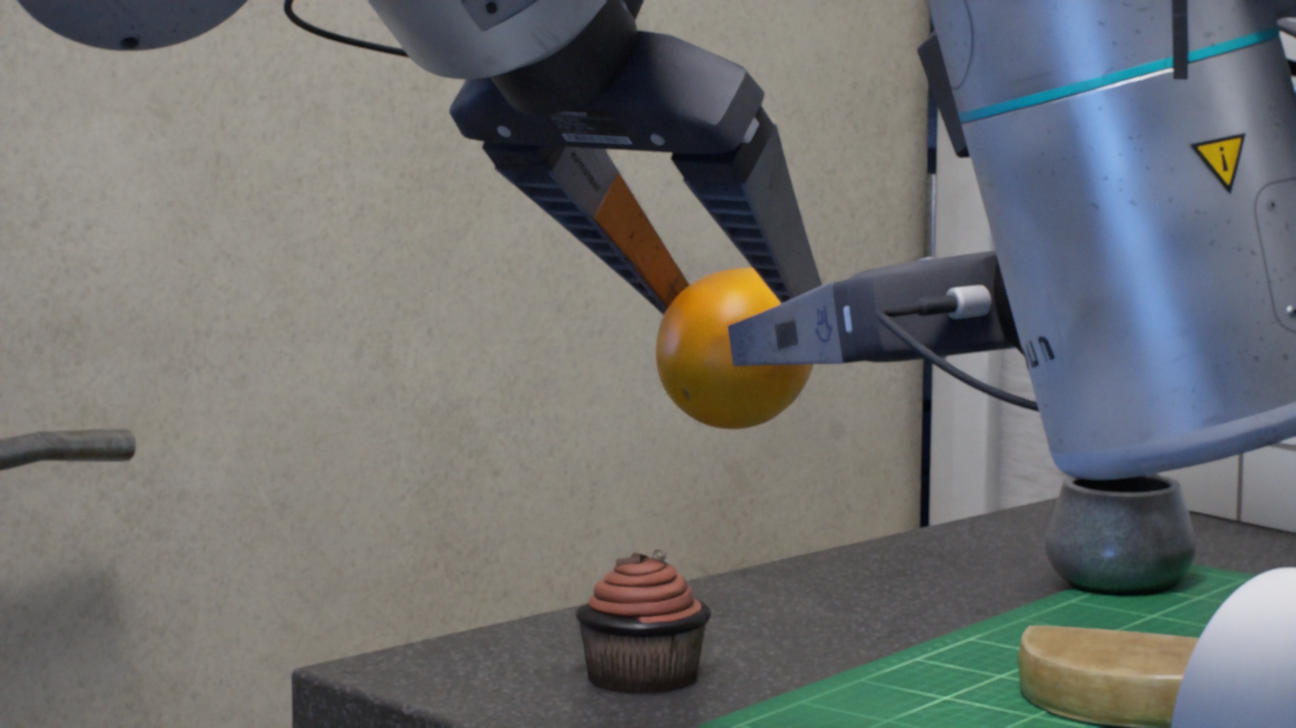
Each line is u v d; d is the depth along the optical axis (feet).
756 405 4.541
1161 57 3.231
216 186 5.900
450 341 6.311
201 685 6.028
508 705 5.367
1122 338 3.269
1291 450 6.516
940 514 7.196
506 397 6.424
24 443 5.456
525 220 6.395
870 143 7.007
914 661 5.591
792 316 4.221
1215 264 3.243
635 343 6.632
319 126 6.034
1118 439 3.295
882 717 5.270
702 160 4.251
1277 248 3.264
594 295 6.541
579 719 5.291
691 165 4.266
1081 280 3.281
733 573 6.220
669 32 6.579
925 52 4.029
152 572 5.922
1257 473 6.584
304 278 6.059
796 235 4.429
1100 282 3.270
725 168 4.235
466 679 5.515
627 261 4.582
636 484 6.687
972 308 3.954
